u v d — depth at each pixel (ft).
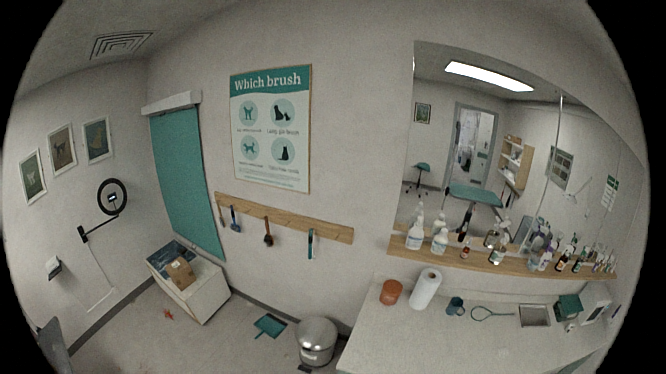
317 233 3.768
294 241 4.169
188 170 4.713
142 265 5.511
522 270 2.135
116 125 3.931
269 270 4.946
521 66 1.500
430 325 2.710
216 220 5.067
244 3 2.549
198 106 3.871
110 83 3.175
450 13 1.648
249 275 5.474
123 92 3.782
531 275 2.000
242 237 4.848
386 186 3.021
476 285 2.962
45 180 1.564
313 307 4.910
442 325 2.662
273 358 4.437
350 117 2.835
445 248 2.871
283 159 3.488
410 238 2.829
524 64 1.458
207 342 4.470
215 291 5.474
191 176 4.741
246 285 5.830
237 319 5.503
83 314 2.392
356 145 2.963
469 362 1.869
